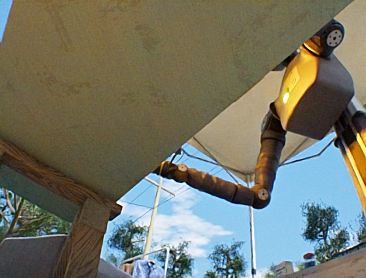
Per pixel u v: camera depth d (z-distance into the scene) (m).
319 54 0.778
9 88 0.597
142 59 0.520
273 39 0.461
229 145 3.009
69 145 0.729
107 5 0.442
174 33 0.475
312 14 0.414
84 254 0.690
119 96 0.591
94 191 0.881
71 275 0.615
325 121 0.816
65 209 1.014
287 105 0.856
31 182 0.903
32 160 0.779
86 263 0.673
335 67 0.759
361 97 2.303
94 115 0.639
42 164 0.798
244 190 0.902
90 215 0.804
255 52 0.485
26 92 0.603
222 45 0.483
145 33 0.479
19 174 0.877
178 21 0.457
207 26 0.459
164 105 0.598
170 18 0.454
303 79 0.780
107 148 0.720
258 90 2.717
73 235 0.826
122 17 0.458
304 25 0.431
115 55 0.518
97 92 0.588
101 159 0.757
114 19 0.462
